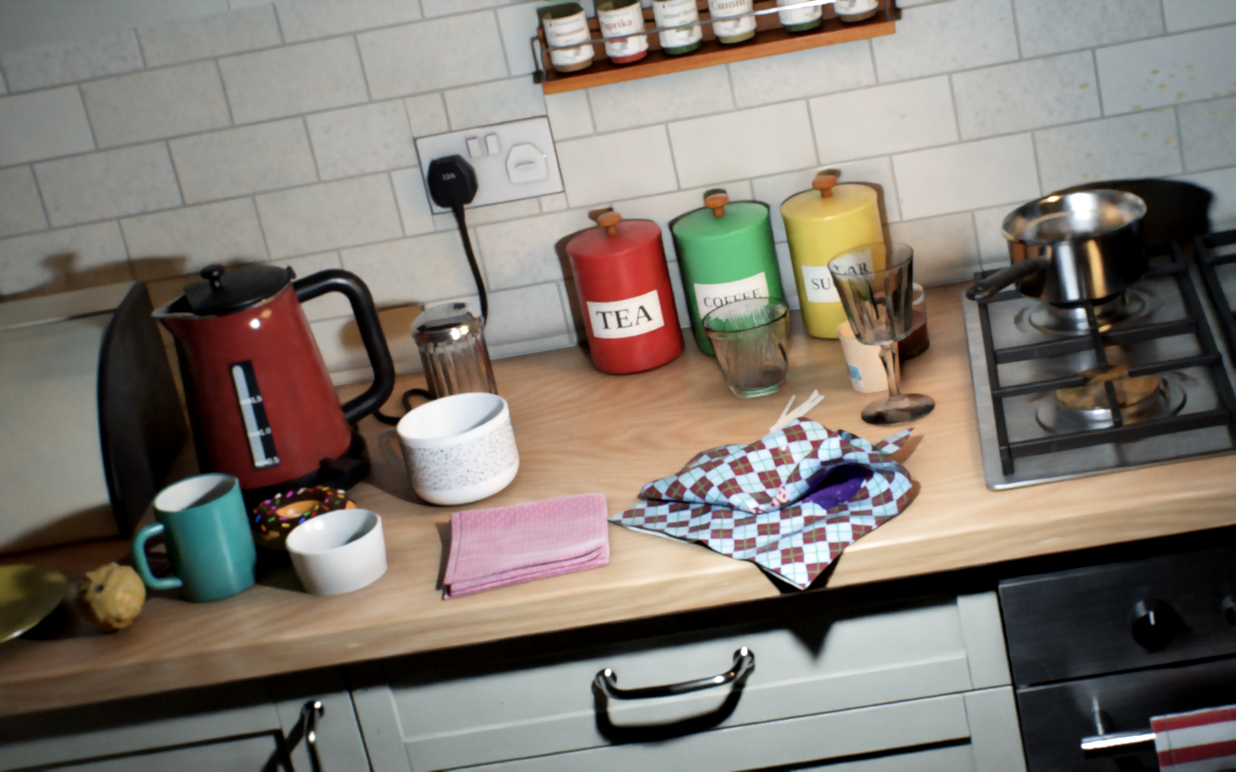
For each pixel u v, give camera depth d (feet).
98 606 7.765
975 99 9.046
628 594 7.551
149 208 9.294
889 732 7.844
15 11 7.939
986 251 9.253
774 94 9.063
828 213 8.826
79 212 9.308
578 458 8.460
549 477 8.360
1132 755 7.745
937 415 8.230
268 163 9.217
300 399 8.450
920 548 7.466
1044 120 9.066
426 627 7.613
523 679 7.846
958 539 7.451
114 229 9.330
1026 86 9.023
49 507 8.540
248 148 9.198
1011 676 7.834
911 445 8.053
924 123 9.085
